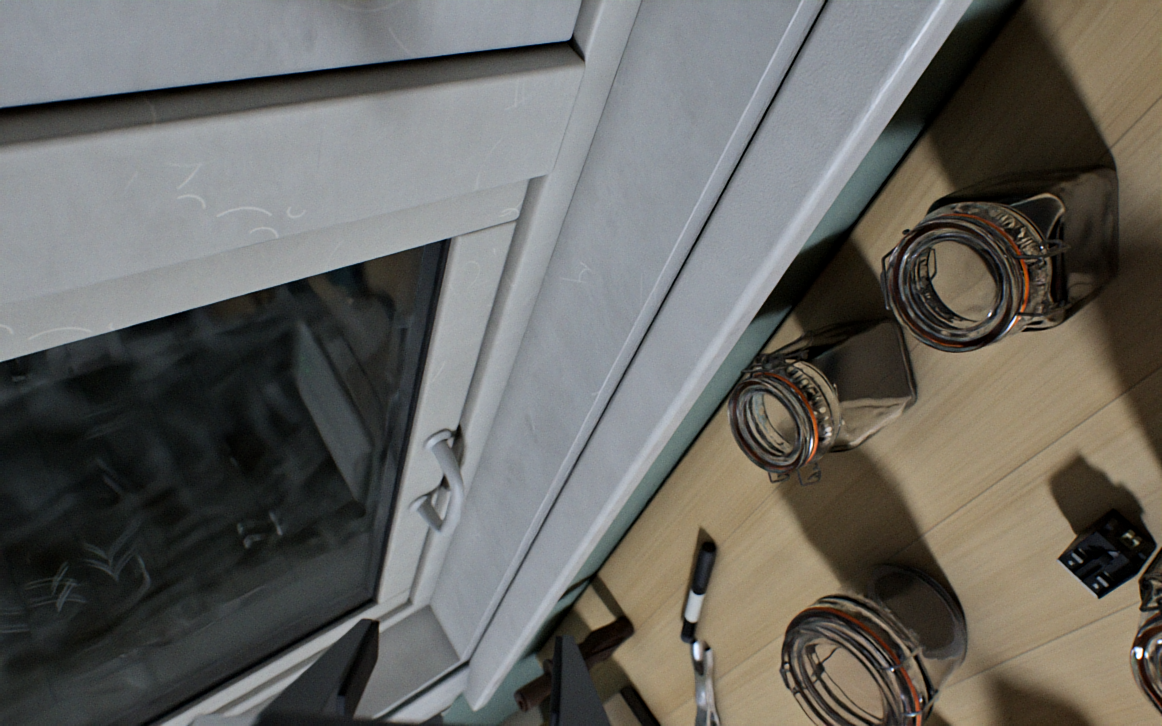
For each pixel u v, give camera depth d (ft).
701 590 2.352
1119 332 1.251
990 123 1.304
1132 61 1.123
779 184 1.003
